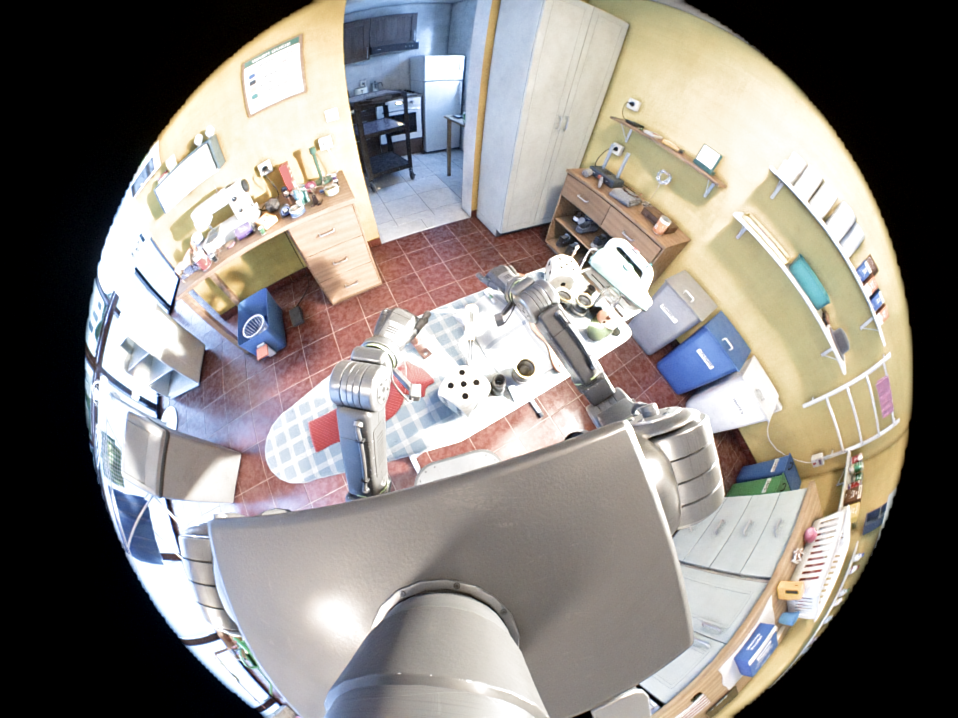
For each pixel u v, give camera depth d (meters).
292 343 1.486
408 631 0.052
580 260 1.966
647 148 1.233
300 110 0.740
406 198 2.312
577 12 0.470
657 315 1.569
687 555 0.958
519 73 0.936
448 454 1.347
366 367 0.305
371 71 1.702
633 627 0.084
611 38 0.672
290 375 1.395
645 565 0.099
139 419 0.420
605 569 0.098
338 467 0.482
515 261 2.051
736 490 1.349
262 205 1.031
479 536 0.100
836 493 0.624
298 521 0.089
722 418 1.393
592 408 0.484
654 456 0.152
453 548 0.096
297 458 0.472
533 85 0.981
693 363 1.465
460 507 0.104
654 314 1.588
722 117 0.679
